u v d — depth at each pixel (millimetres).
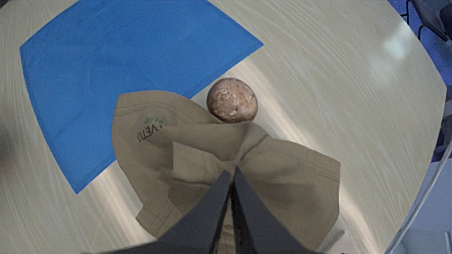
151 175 177
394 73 275
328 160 207
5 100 169
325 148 212
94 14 219
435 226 478
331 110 227
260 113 212
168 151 139
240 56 226
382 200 206
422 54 334
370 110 239
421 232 552
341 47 262
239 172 99
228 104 175
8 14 204
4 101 169
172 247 50
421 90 285
